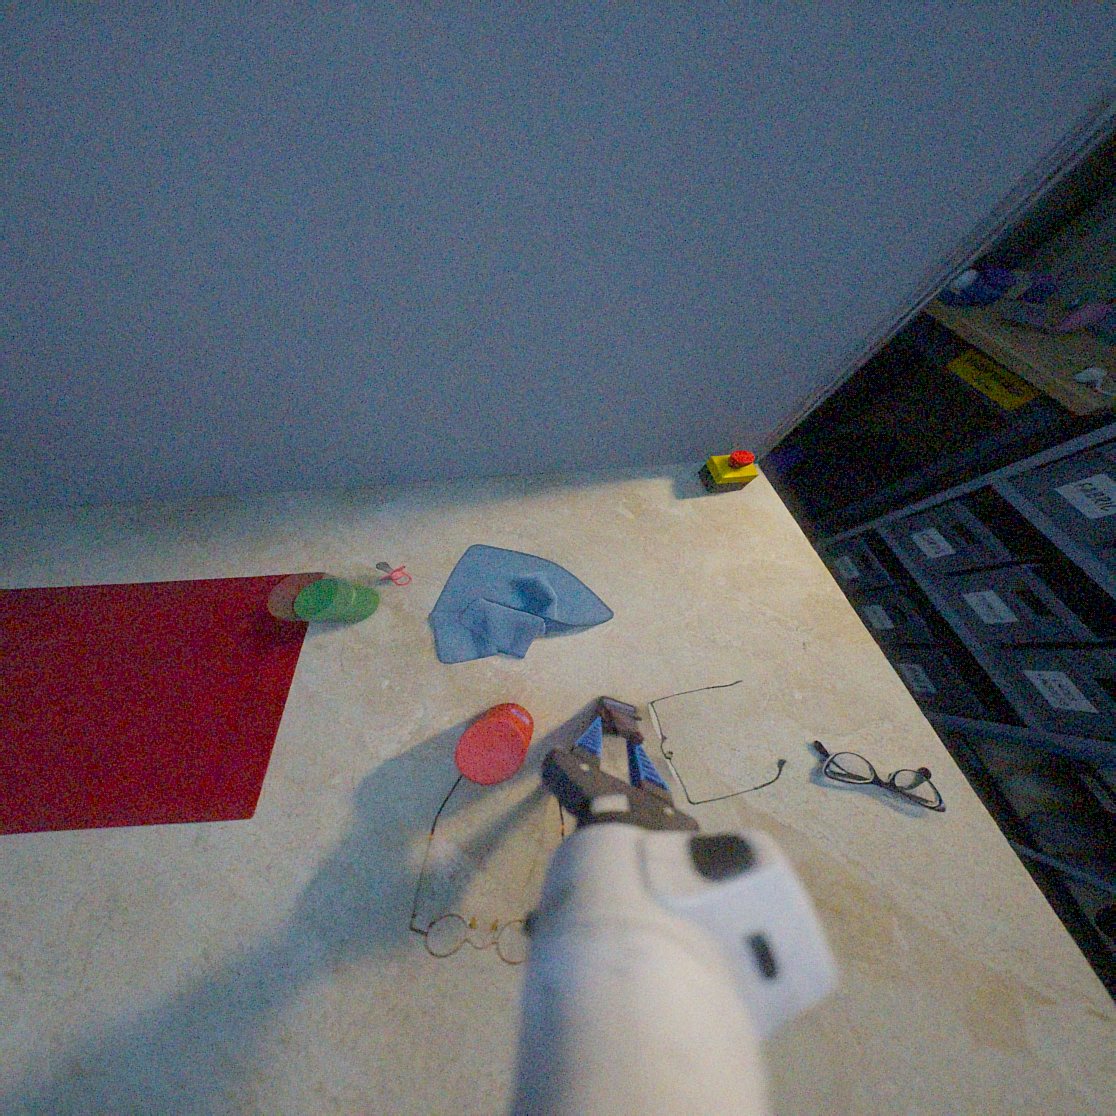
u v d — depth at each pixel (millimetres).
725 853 136
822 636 419
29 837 308
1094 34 177
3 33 146
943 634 1207
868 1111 237
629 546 486
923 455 1332
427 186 208
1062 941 282
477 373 349
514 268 257
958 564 916
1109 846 829
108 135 176
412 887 294
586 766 223
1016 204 239
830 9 162
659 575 462
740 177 219
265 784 332
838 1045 252
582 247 248
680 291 287
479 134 189
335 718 363
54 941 274
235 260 234
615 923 111
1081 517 696
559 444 486
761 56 173
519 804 326
